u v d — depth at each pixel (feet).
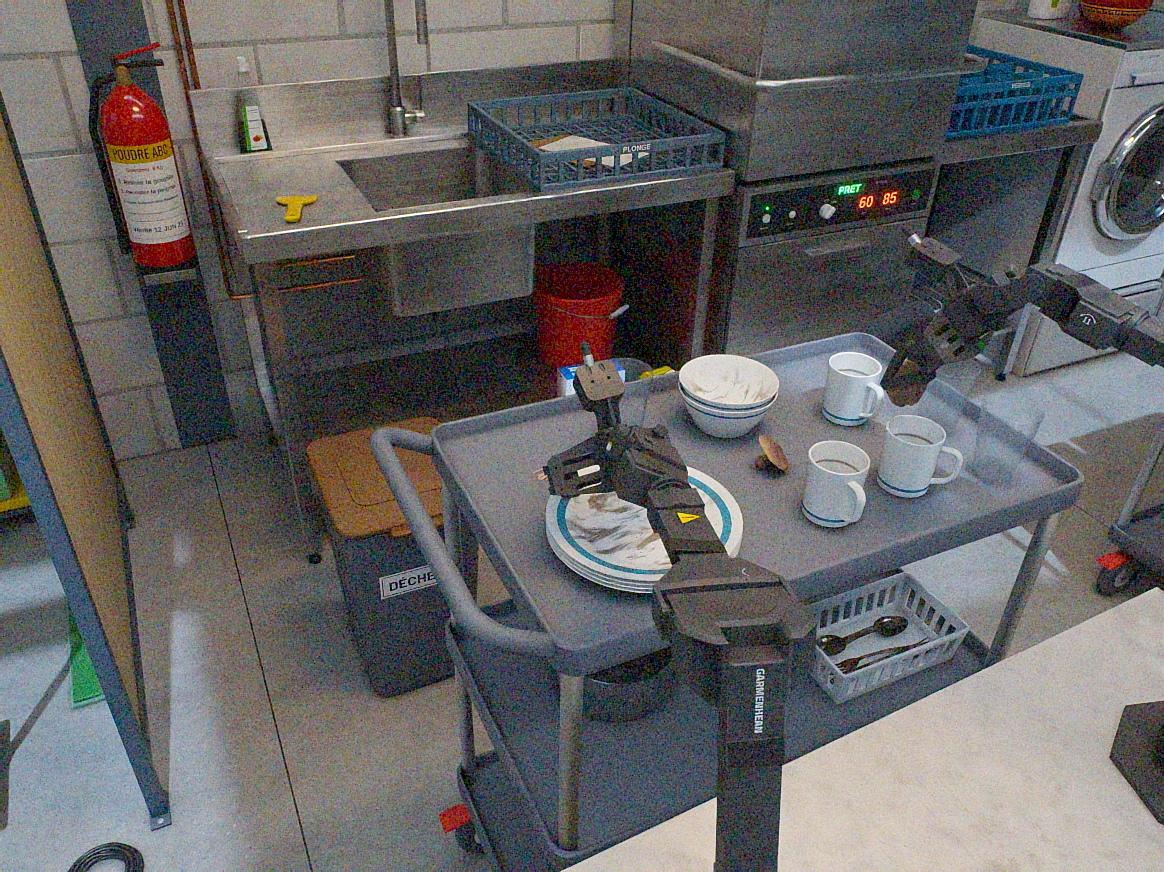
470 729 5.225
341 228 6.382
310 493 7.494
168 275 7.687
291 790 6.076
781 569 3.579
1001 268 10.795
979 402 10.381
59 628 7.204
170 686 6.756
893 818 3.260
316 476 6.189
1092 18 9.429
